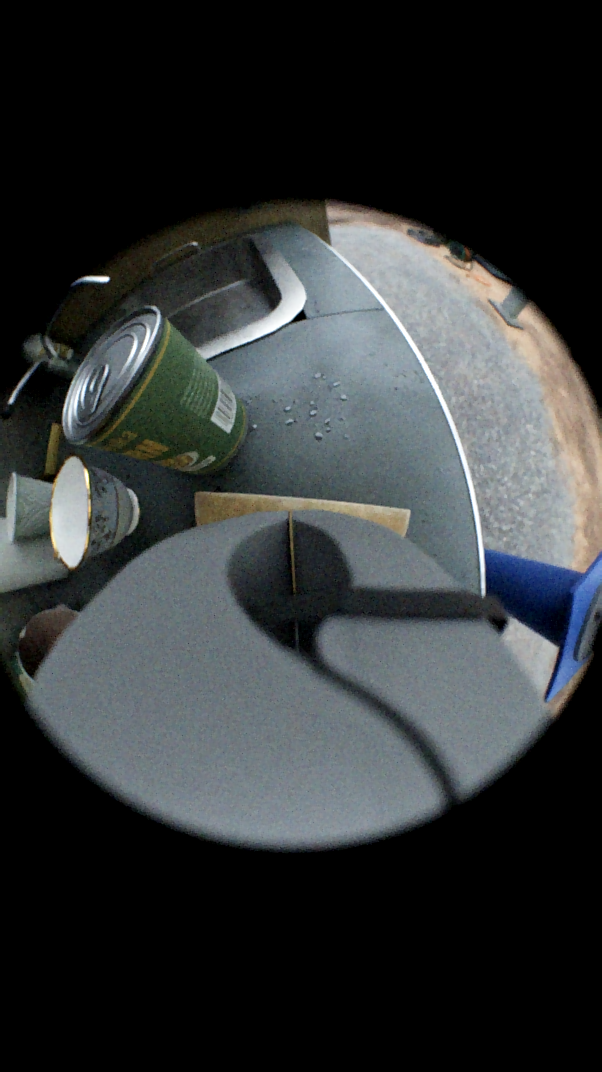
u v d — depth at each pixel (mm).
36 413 230
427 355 908
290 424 159
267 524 63
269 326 155
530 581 196
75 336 228
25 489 116
